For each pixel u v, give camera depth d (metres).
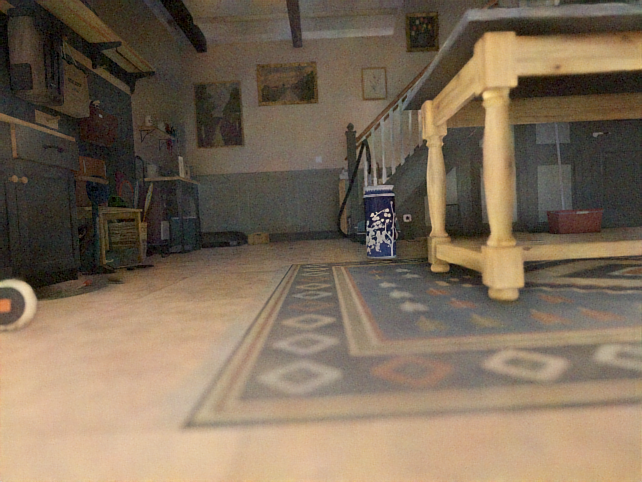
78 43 3.043
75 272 2.257
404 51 5.456
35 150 1.902
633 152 4.432
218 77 5.462
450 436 0.467
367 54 5.456
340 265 2.237
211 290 1.632
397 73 5.467
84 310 1.346
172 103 5.045
